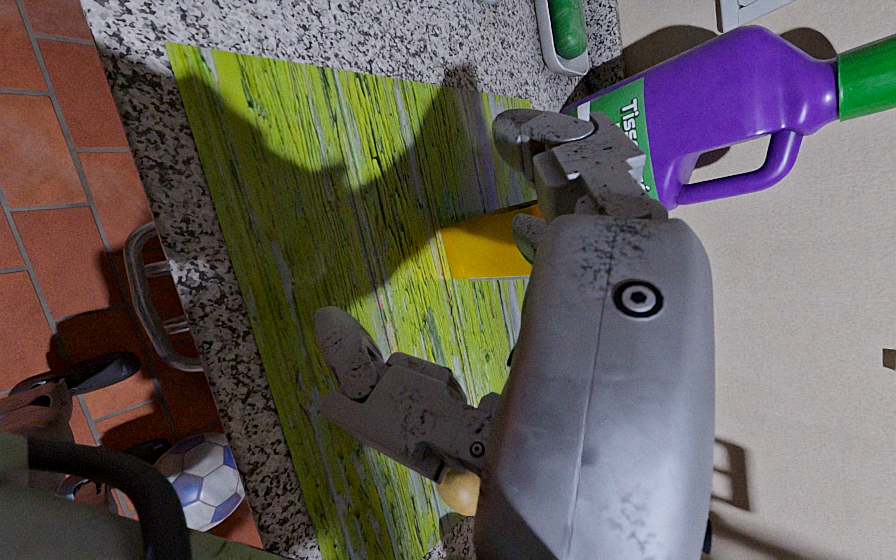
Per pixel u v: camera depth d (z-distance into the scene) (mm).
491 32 370
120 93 178
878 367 377
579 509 54
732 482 516
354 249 259
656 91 357
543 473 58
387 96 281
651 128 367
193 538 68
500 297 368
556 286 70
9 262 710
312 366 237
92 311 788
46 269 743
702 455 54
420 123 303
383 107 278
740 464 502
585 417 57
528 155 132
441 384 95
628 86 380
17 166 720
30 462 74
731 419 496
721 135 328
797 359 425
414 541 289
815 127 302
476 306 343
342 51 258
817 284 396
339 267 251
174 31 193
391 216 281
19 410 472
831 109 290
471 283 340
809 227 389
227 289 206
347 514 251
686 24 423
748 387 471
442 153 319
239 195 211
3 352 703
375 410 95
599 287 66
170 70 191
